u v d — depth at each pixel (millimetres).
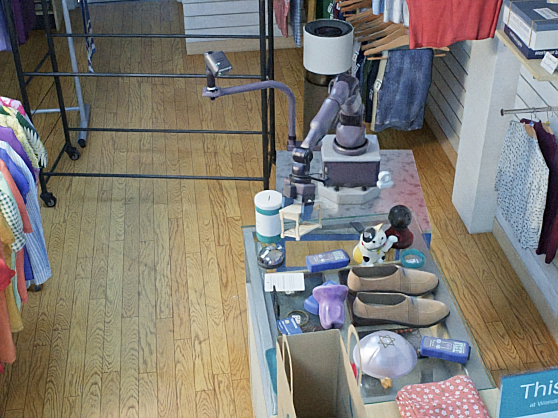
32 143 3023
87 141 4916
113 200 4389
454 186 4288
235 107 5257
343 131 2852
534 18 2958
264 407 2445
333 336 1825
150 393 3250
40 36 6274
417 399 1999
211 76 2667
